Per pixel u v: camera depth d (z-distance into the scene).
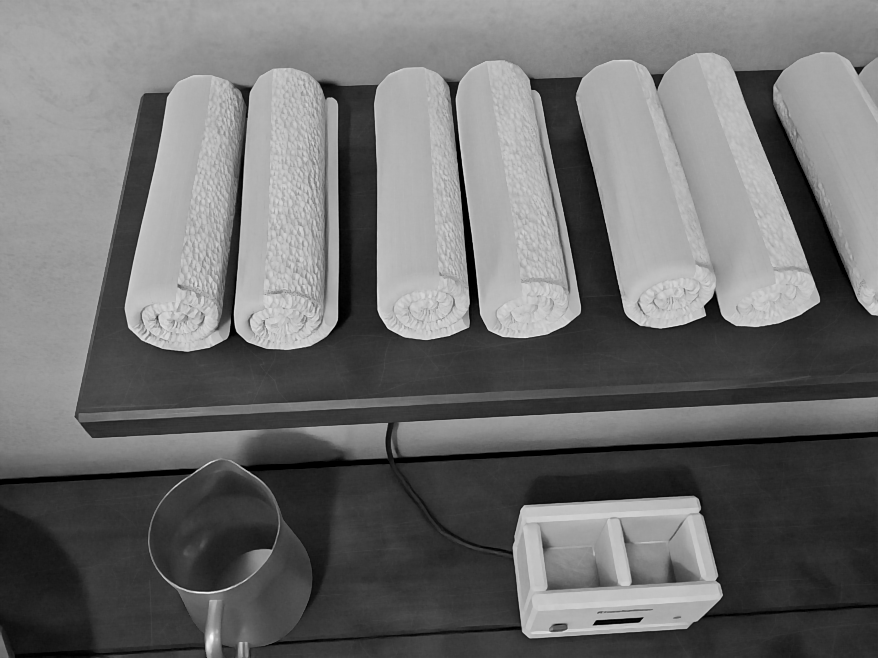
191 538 0.742
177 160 0.389
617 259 0.380
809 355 0.380
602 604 0.698
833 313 0.393
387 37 0.463
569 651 0.784
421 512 0.861
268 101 0.412
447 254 0.360
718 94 0.416
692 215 0.375
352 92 0.480
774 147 0.456
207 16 0.445
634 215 0.375
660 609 0.717
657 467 0.891
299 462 0.927
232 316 0.391
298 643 0.788
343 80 0.486
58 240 0.589
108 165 0.531
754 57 0.490
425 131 0.402
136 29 0.449
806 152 0.424
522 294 0.354
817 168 0.414
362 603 0.809
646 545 0.806
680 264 0.353
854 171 0.392
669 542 0.798
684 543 0.753
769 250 0.364
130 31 0.450
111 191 0.551
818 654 0.784
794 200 0.434
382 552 0.837
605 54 0.482
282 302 0.349
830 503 0.868
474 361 0.377
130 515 0.858
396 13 0.450
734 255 0.372
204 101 0.415
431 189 0.378
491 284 0.363
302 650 0.784
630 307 0.371
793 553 0.838
